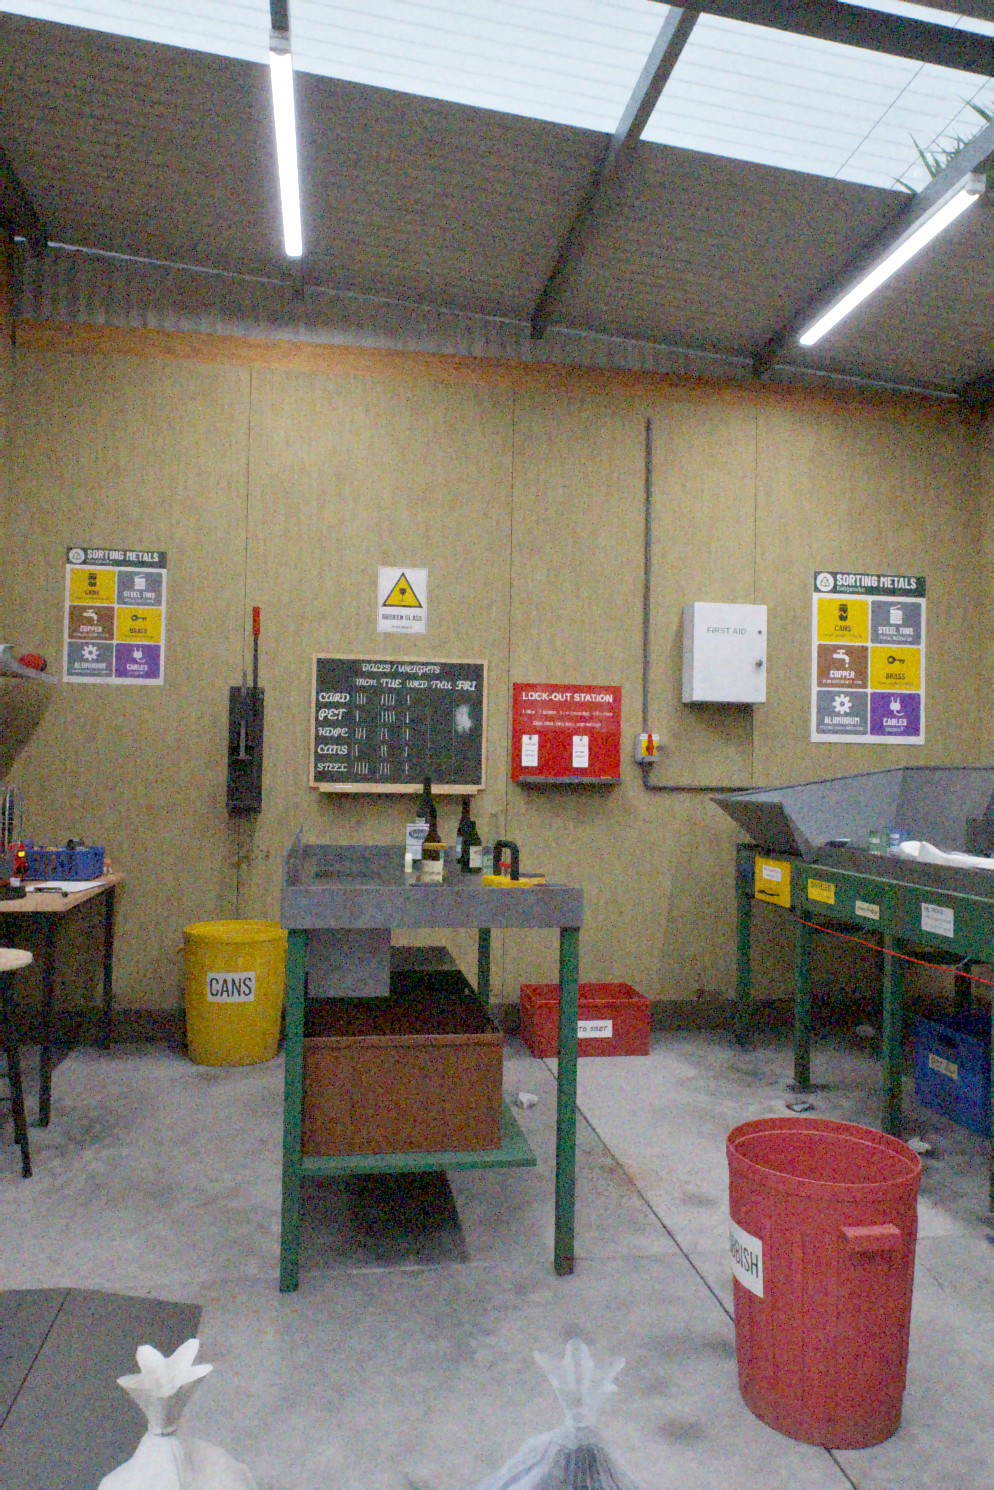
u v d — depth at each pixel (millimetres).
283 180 3574
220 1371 2017
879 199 3628
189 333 4538
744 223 3862
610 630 4810
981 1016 3868
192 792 4485
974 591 5121
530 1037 4383
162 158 3806
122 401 4474
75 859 3999
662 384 4891
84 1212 2723
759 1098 3806
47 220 4327
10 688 4373
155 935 4447
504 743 4716
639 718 4823
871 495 5041
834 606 4991
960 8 2752
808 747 4958
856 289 3967
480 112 3378
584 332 4924
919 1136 3432
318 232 4212
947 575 5099
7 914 3357
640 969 4797
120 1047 4329
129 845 4437
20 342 4422
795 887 3963
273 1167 3056
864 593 5018
